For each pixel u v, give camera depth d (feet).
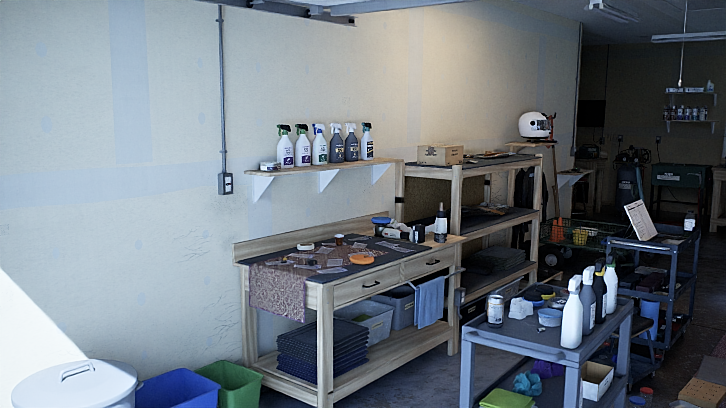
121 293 9.909
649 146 31.989
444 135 17.172
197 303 11.111
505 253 17.977
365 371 11.667
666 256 23.962
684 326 14.725
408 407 11.780
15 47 8.299
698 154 30.617
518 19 20.017
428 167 15.003
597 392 8.564
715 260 23.384
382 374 12.060
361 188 14.498
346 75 13.660
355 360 11.800
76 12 8.886
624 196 31.360
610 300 8.769
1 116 8.252
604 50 32.818
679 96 30.840
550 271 19.964
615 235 14.478
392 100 15.097
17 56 8.330
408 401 12.020
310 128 12.936
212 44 10.785
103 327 9.725
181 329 10.897
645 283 14.065
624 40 30.749
